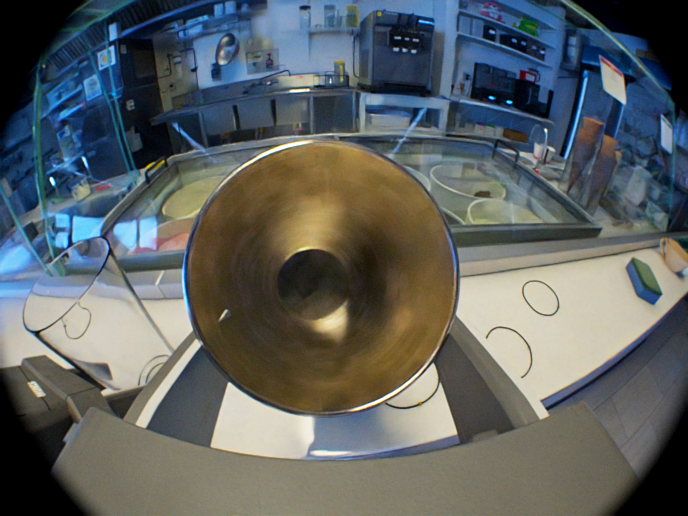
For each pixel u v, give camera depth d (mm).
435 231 88
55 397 57
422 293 98
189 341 64
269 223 115
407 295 108
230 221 86
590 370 193
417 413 190
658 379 708
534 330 247
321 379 89
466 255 306
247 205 90
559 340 231
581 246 328
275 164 81
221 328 77
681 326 922
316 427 182
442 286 87
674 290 262
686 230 504
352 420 188
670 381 649
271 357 93
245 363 76
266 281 146
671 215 537
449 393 74
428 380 214
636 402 677
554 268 327
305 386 82
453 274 82
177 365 53
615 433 608
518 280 310
